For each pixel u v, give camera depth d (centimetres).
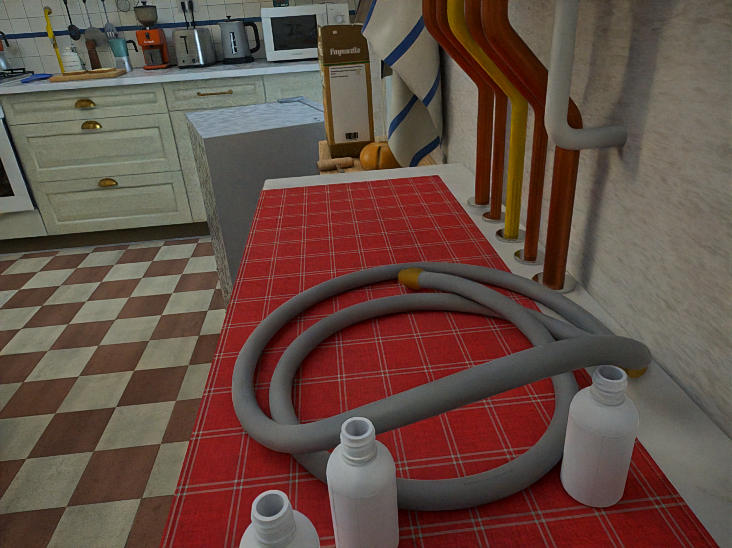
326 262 63.3
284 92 272.1
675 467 33.4
